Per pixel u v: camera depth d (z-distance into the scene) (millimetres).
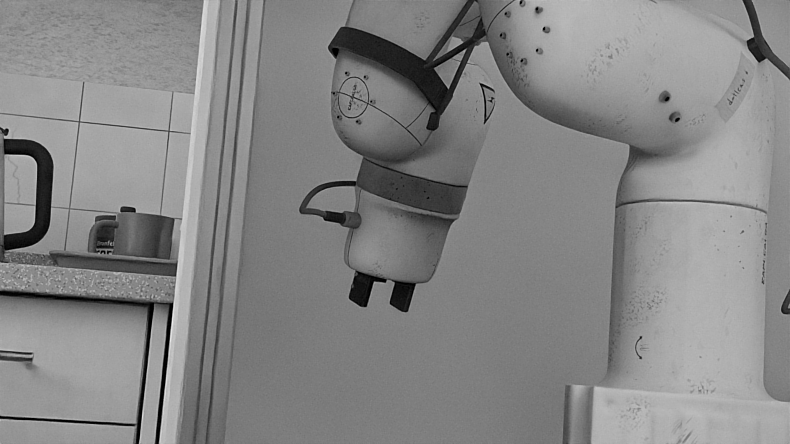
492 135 1343
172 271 1593
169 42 2113
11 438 1437
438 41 768
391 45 764
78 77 2078
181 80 2109
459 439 1295
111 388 1464
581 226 1349
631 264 639
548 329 1327
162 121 2093
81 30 2089
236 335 1265
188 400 518
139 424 1597
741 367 618
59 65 2075
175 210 2078
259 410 1261
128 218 1680
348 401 1278
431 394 1295
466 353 1308
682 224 625
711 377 612
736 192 628
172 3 2123
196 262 527
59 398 1452
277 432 1261
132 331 1476
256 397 1262
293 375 1271
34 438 1441
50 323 1460
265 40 1309
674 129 627
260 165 1292
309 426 1268
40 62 2070
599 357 1334
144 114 2089
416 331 1301
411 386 1292
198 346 522
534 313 1327
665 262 625
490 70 1352
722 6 1412
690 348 614
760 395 620
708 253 620
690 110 620
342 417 1275
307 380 1273
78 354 1462
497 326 1317
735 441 570
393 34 768
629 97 595
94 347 1466
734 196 627
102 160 2067
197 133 533
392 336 1295
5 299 1455
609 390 578
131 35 2103
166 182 2081
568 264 1341
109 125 2076
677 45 602
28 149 1786
